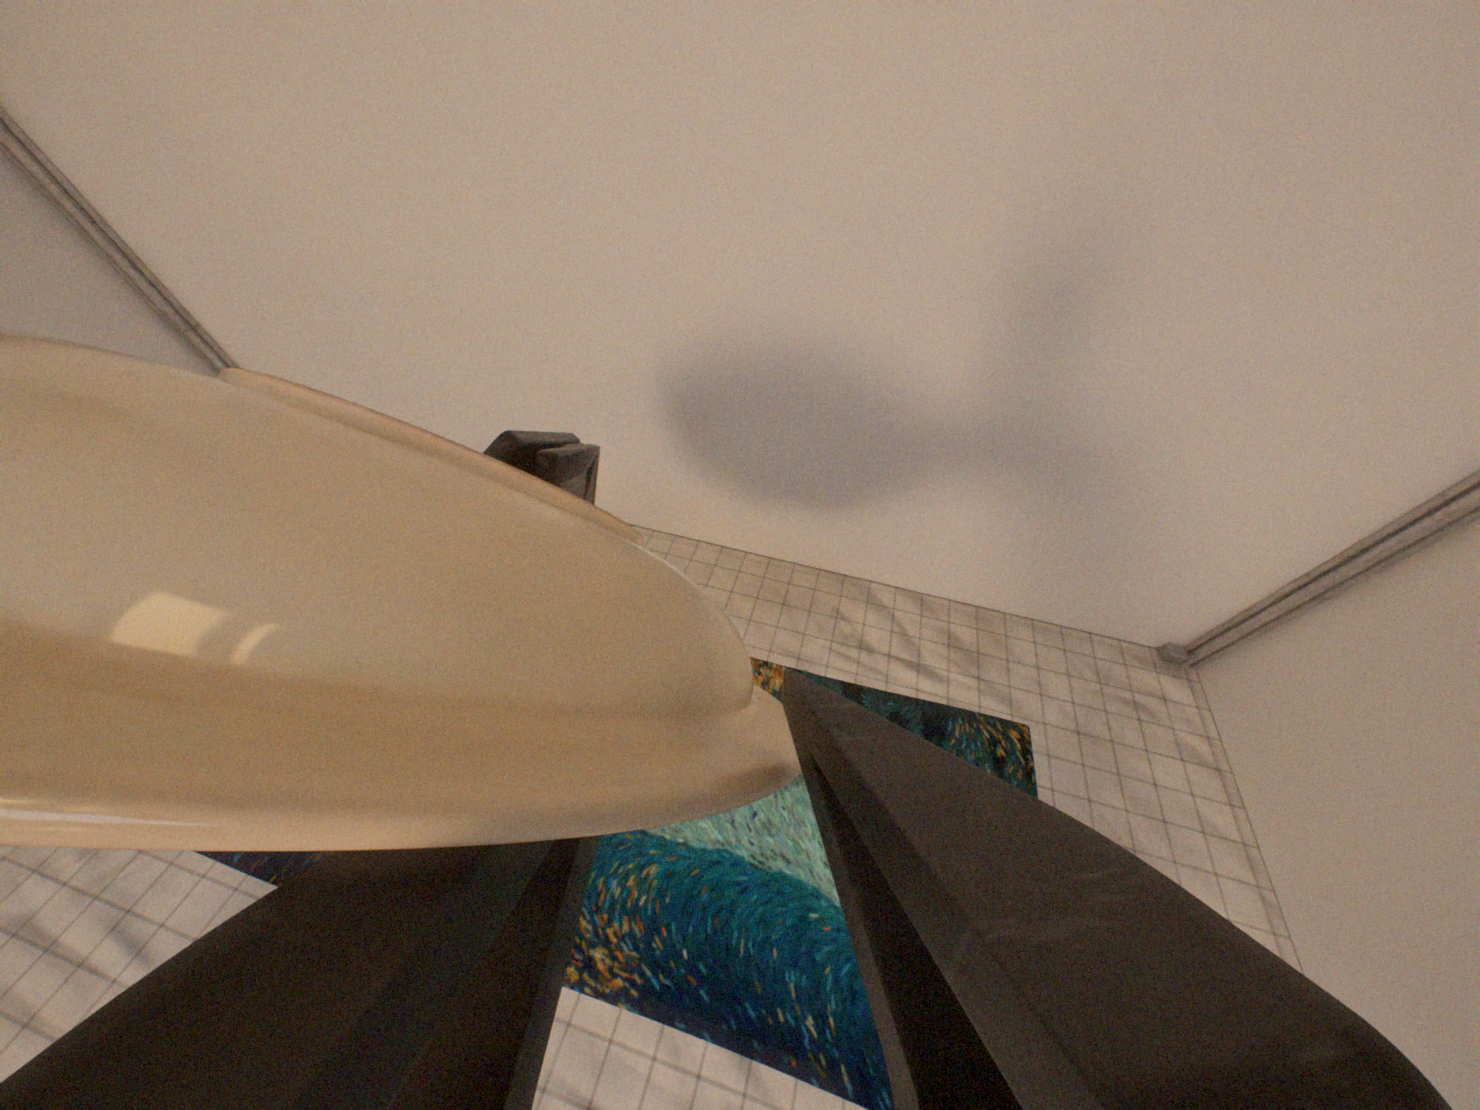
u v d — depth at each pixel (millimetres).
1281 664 447
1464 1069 284
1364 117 227
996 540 496
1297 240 265
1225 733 487
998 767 465
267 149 383
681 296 385
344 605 51
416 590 56
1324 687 407
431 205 382
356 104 340
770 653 536
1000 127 262
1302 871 391
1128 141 253
